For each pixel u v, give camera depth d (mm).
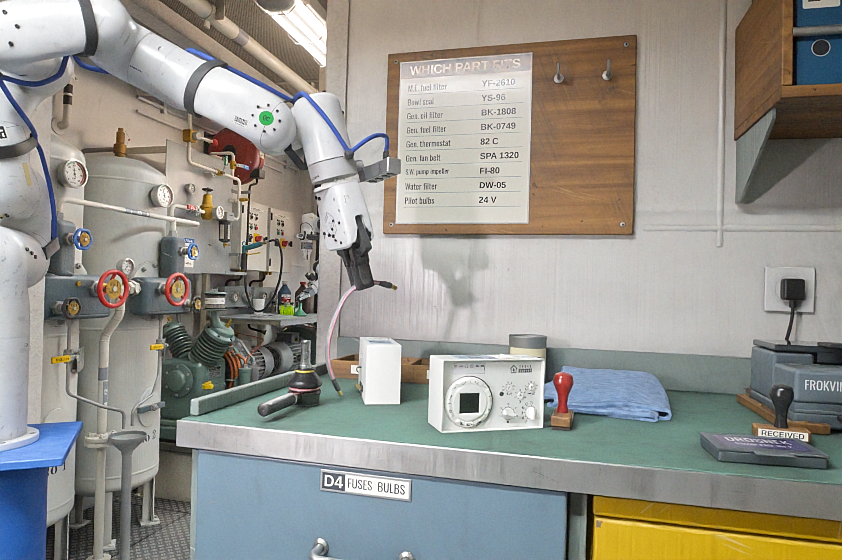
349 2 1279
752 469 588
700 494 576
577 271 1144
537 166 1153
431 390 747
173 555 2241
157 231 2429
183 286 2466
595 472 602
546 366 1131
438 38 1228
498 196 1170
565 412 758
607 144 1118
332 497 685
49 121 1588
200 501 732
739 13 1076
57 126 2452
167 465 2826
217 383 2962
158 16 2324
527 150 1157
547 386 998
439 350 1187
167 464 2826
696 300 1086
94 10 737
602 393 860
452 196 1195
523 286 1171
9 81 747
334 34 1282
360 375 965
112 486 2280
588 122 1128
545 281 1160
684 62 1099
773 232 1054
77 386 2257
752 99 961
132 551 2261
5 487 757
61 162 1933
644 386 909
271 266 3721
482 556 637
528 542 625
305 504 694
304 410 812
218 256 3168
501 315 1181
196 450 758
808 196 1040
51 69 791
